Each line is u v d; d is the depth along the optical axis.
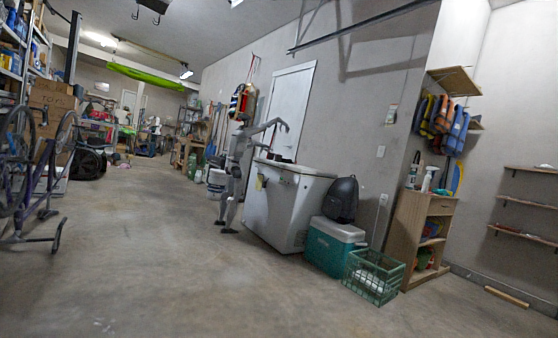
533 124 2.240
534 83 2.268
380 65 2.285
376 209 2.146
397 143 2.063
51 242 1.632
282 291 1.602
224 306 1.338
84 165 3.286
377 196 2.154
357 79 2.483
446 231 2.312
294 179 2.147
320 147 2.793
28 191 1.439
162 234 2.106
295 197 2.115
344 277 1.880
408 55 2.075
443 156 2.574
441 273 2.428
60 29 5.991
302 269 1.982
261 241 2.418
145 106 10.599
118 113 8.321
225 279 1.608
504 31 2.491
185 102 11.608
